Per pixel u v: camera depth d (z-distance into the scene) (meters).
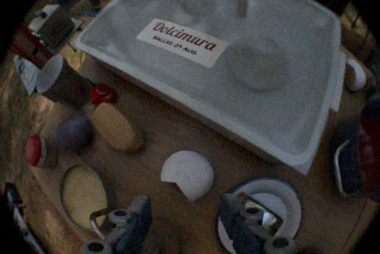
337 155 0.175
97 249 0.060
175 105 0.265
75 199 0.245
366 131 0.196
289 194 0.218
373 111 0.183
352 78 0.232
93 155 0.282
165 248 0.167
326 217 0.207
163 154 0.268
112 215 0.098
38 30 0.555
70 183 0.253
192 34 0.221
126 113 0.293
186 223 0.238
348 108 0.245
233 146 0.258
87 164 0.279
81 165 0.257
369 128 0.196
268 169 0.243
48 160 0.263
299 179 0.232
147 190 0.257
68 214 0.236
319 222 0.207
